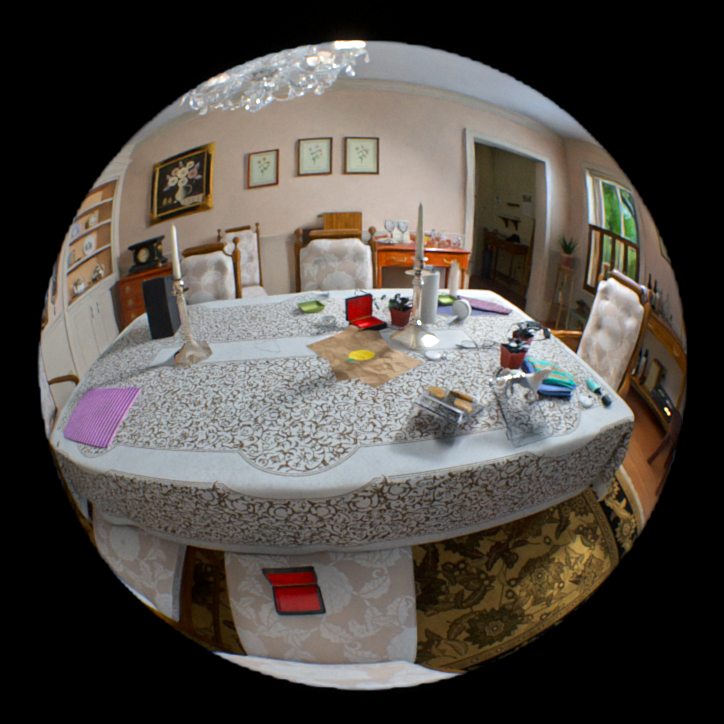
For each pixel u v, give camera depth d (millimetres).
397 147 2190
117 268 2188
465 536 1090
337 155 2183
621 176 1215
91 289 1732
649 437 1366
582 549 858
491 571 915
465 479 500
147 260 2179
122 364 803
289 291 2768
